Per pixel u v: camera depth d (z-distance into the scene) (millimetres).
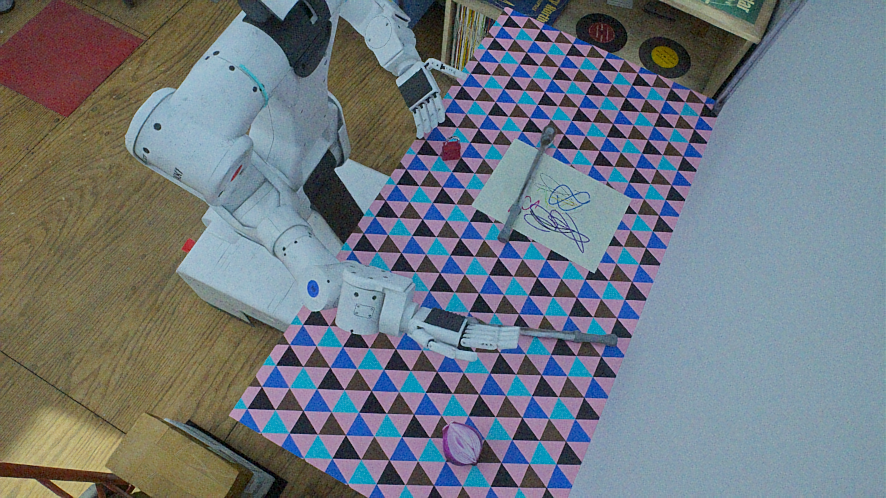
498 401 1051
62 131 2039
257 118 995
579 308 1138
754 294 659
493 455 1011
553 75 1377
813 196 634
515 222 1205
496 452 1014
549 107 1337
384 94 2216
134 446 1294
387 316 882
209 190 759
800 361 496
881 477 343
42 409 1655
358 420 1018
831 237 549
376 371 1055
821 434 419
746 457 503
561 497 991
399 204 1201
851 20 787
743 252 760
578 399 1064
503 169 1256
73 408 1663
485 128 1298
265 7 715
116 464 1276
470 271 1152
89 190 1953
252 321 1812
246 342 1784
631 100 1365
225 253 1498
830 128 679
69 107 2075
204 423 1677
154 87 2147
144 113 719
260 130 1027
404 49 1215
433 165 1247
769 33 1160
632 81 1390
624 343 1115
